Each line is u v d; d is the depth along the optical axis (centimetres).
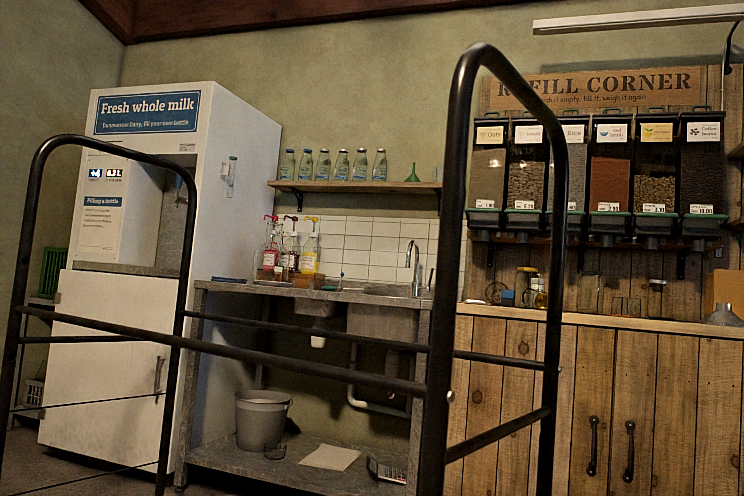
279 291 212.8
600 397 170.5
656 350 166.7
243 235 264.6
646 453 164.4
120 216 245.0
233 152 252.9
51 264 296.9
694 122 200.5
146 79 333.6
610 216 206.3
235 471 211.4
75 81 310.5
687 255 220.2
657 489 162.2
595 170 211.0
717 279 186.7
